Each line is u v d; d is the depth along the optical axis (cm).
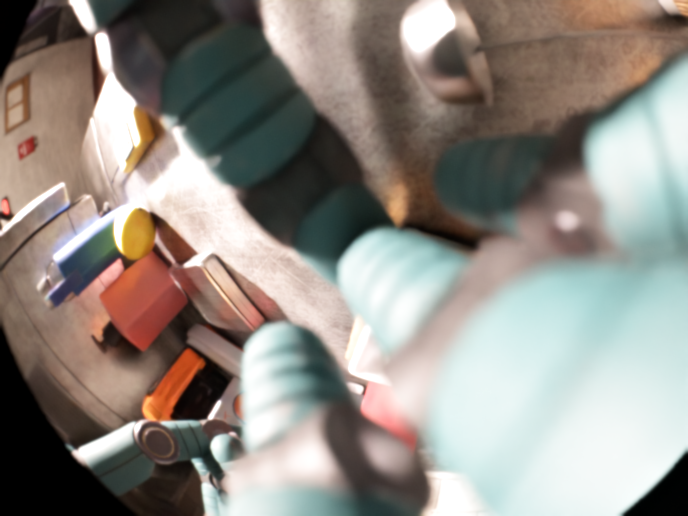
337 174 6.1
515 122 10.0
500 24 8.2
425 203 13.0
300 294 19.4
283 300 20.6
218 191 16.5
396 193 13.2
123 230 17.1
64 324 11.3
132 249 18.1
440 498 18.2
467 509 14.4
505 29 8.2
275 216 5.5
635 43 5.7
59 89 72.7
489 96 8.5
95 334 18.0
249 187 5.3
